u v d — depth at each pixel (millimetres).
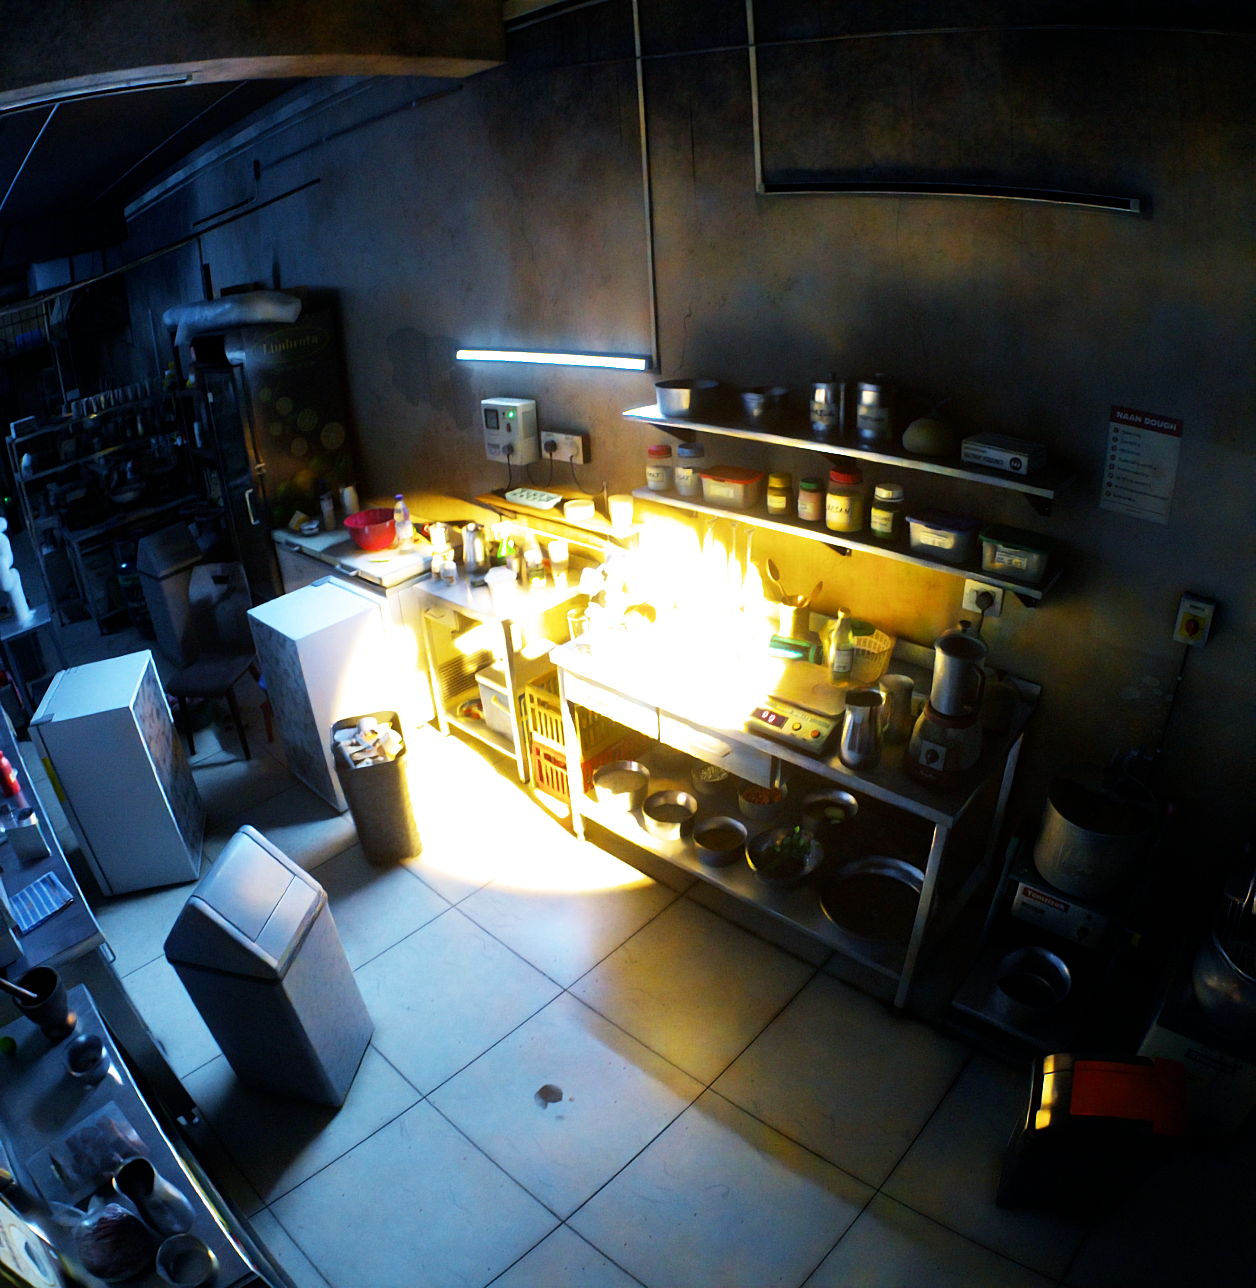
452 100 3103
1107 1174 1551
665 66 2391
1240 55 1221
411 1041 2449
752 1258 1752
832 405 2355
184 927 1870
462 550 3896
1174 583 1978
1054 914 2120
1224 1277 1341
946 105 1865
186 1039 2408
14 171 3715
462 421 3911
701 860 2878
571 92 2691
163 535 4671
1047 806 2107
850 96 2040
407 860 3244
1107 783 2009
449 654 4024
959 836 2828
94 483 5631
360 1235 1828
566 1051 2408
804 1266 1713
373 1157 2060
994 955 2374
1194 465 1820
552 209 3003
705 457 2999
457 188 3307
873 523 2424
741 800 3074
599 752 3387
